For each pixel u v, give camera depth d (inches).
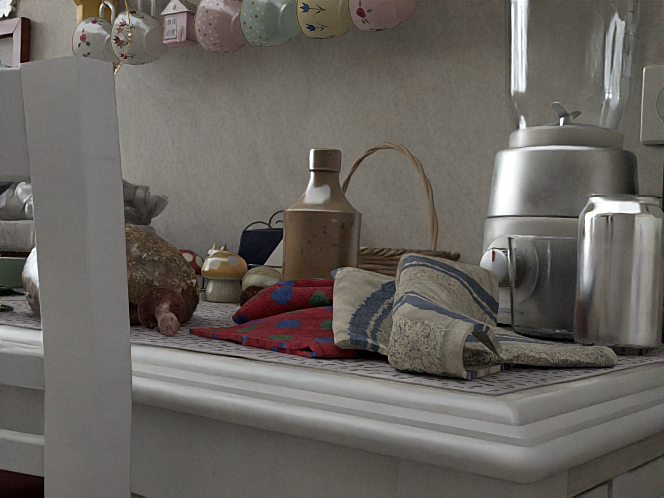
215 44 50.68
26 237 51.77
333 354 22.59
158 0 59.89
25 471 21.78
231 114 55.40
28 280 29.93
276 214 52.85
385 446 17.84
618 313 26.54
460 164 45.35
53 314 20.53
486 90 44.58
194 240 57.05
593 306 26.96
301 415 19.23
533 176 34.46
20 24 67.94
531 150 34.67
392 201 47.81
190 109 57.67
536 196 34.29
